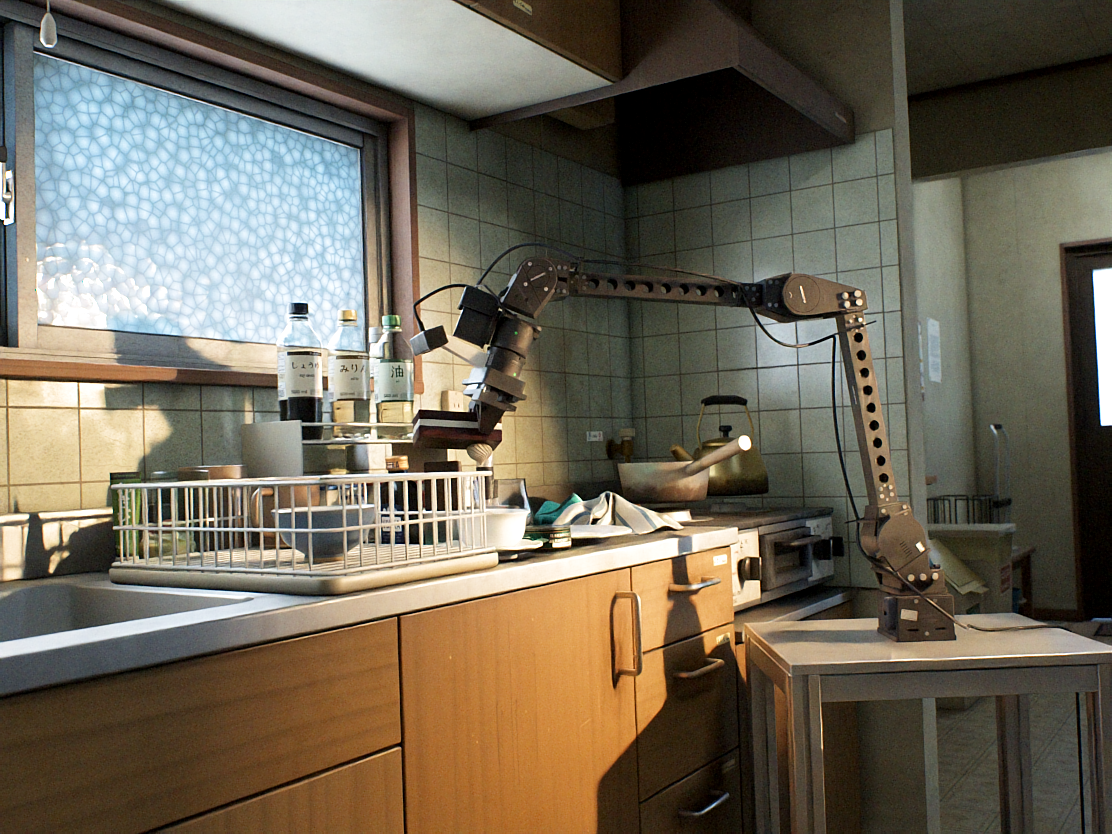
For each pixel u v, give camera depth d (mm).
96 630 909
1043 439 5532
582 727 1452
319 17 1659
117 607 1245
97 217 1574
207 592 1162
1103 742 1462
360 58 1835
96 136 1578
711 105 2574
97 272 1570
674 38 1942
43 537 1385
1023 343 5590
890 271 2344
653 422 2667
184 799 928
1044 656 1466
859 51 2390
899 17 2412
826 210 2425
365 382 1717
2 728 800
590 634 1480
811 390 2442
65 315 1525
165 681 919
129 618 1231
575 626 1450
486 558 1302
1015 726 1789
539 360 2372
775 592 2094
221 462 1648
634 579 1586
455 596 1229
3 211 1459
